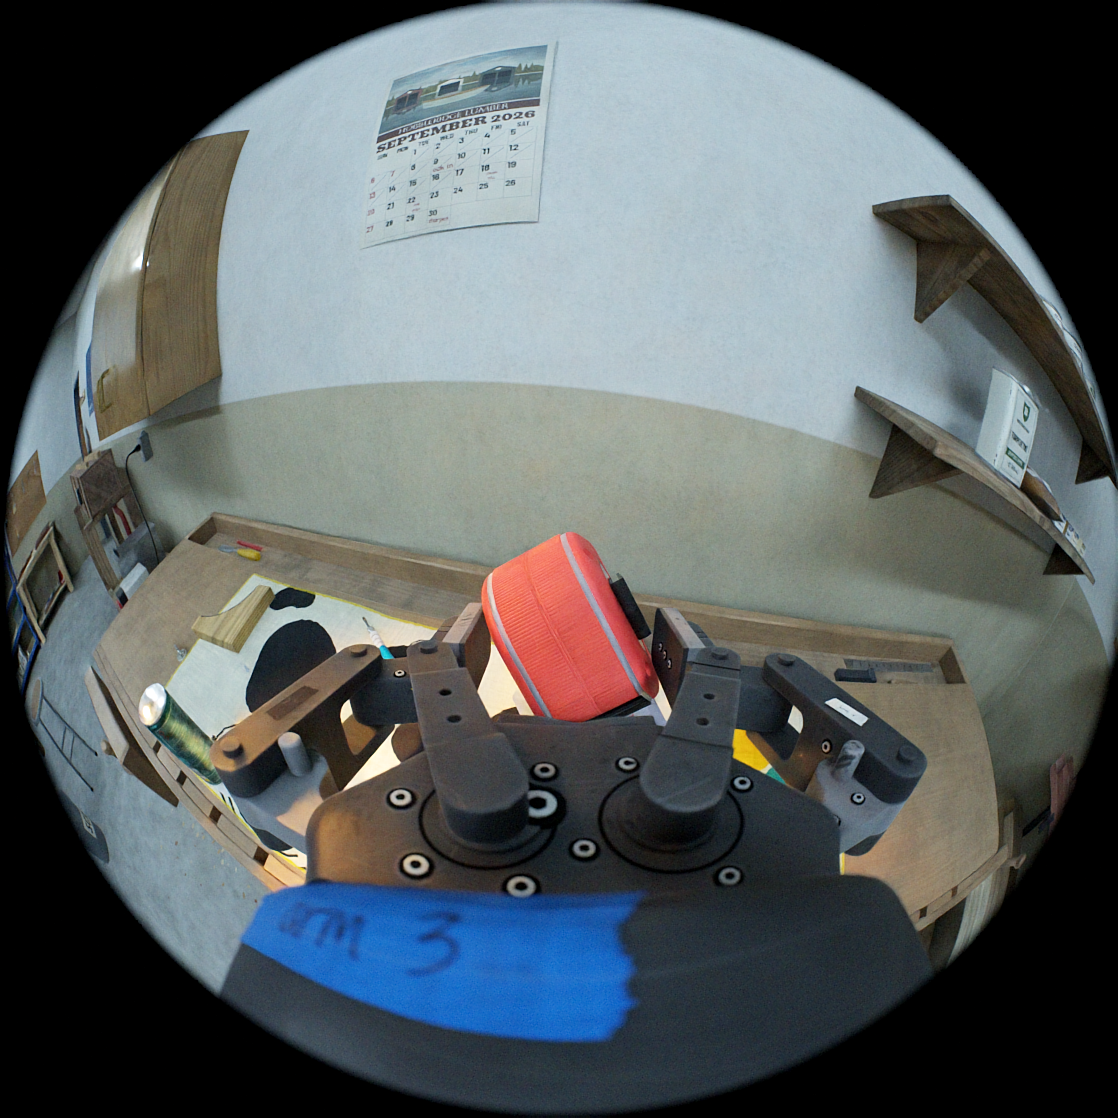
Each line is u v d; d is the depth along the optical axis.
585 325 0.463
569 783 0.054
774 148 0.214
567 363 0.502
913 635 0.597
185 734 0.236
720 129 0.219
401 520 0.735
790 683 0.080
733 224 0.325
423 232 0.394
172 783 0.260
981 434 0.269
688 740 0.053
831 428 0.460
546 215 0.369
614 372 0.497
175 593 0.568
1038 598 0.422
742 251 0.348
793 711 0.486
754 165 0.249
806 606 0.658
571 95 0.216
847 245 0.282
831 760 0.059
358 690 0.081
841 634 0.617
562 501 0.639
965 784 0.287
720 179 0.283
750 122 0.190
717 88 0.152
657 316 0.436
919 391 0.367
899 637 0.595
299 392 0.595
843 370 0.403
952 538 0.477
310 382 0.579
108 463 0.701
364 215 0.370
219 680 0.440
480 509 0.681
